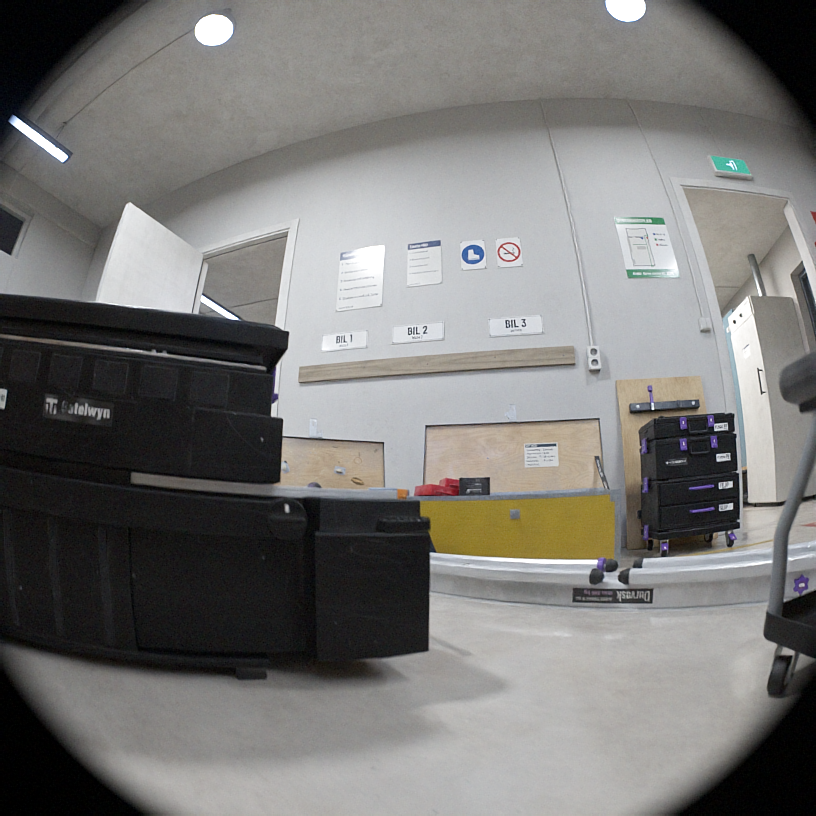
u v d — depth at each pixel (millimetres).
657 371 2041
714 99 2108
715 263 3661
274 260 4114
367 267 2625
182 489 514
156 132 2679
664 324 2075
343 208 2794
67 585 396
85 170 2849
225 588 513
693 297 2050
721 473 1433
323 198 2868
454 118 2742
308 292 2709
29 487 376
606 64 2132
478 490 1559
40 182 2751
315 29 2002
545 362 2198
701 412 1888
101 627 406
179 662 447
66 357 440
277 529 525
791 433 2710
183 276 2878
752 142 2069
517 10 1822
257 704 420
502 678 538
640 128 2327
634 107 2386
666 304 2090
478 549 1498
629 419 1994
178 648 460
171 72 2105
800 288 2798
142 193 3425
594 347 2121
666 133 2279
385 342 2485
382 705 456
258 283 4572
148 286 2540
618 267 2208
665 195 2204
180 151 2982
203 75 2223
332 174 2905
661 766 235
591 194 2340
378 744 354
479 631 791
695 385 1942
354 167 2863
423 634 560
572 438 1842
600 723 355
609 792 221
